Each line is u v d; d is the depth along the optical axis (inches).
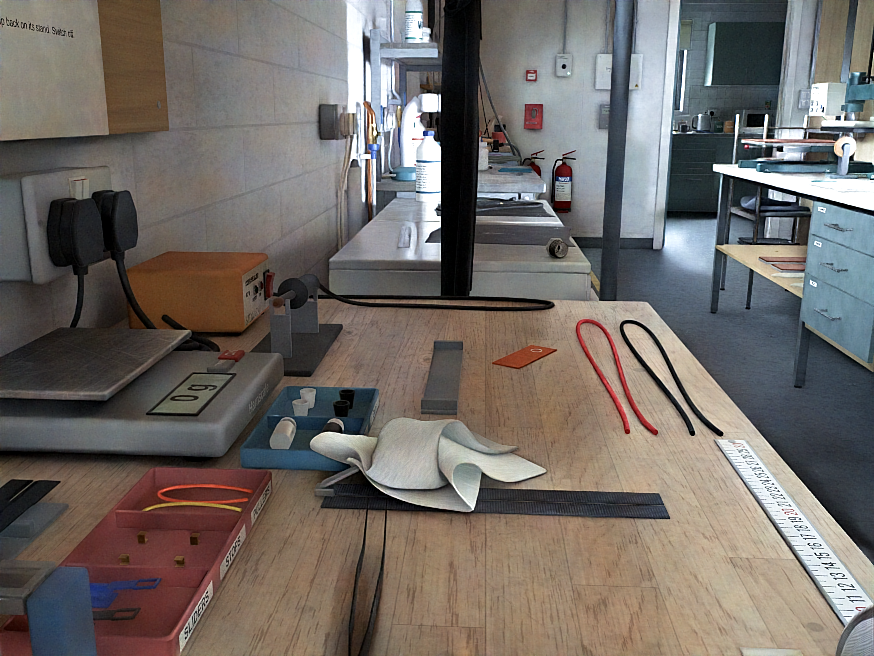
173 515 17.87
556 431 23.99
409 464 19.52
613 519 18.80
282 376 27.09
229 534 17.79
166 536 17.69
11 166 27.86
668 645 14.35
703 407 26.02
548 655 14.07
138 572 15.75
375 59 106.52
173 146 42.43
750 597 15.79
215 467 21.43
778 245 189.72
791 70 268.14
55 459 21.86
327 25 82.73
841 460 111.42
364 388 25.93
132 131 35.47
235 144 52.88
